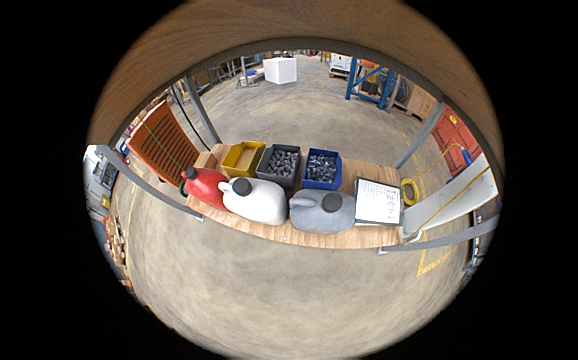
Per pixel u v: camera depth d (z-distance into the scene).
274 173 0.626
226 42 0.114
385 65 0.214
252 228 0.507
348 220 0.306
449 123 0.712
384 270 0.453
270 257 0.587
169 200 0.413
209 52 0.149
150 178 0.871
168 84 0.231
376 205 0.494
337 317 0.267
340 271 0.515
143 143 0.298
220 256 0.559
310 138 1.056
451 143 0.751
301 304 0.382
